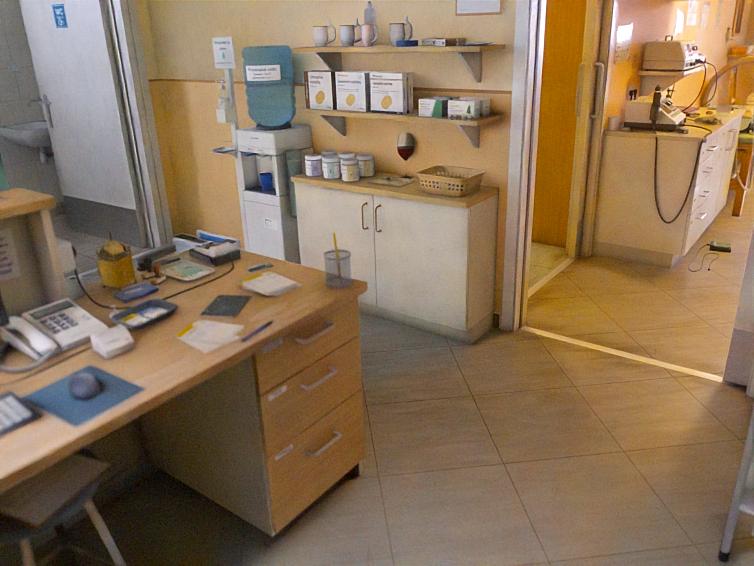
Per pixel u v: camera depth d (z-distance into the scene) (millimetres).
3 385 1441
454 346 3095
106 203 4692
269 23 3524
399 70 3121
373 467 2270
